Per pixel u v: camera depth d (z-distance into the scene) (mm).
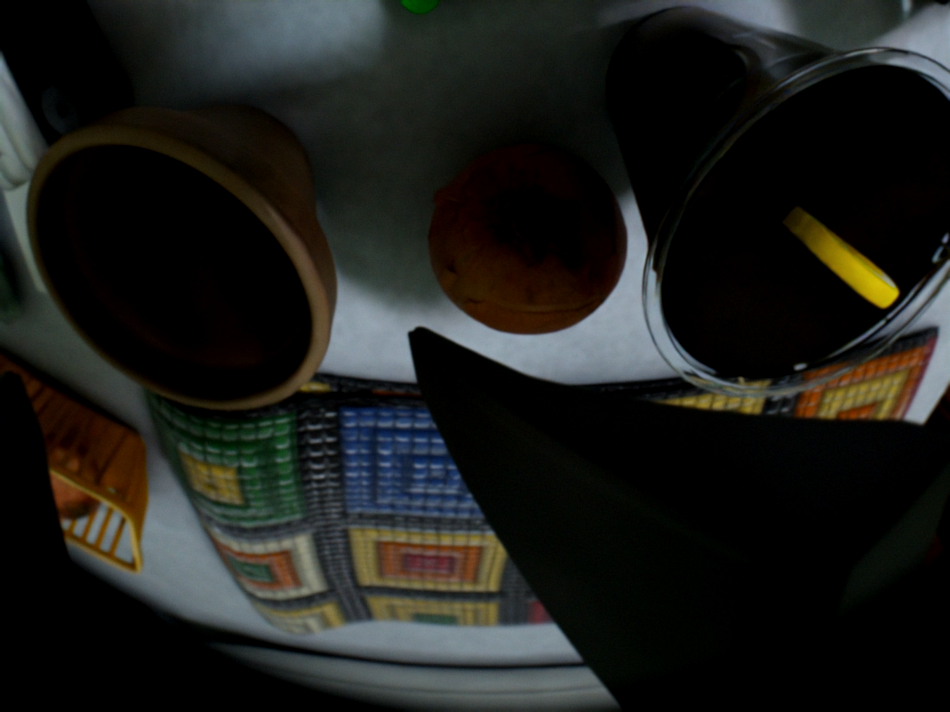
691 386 289
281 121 258
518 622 341
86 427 268
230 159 164
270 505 259
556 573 57
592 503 51
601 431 55
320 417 270
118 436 299
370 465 279
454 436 79
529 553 63
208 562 347
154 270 215
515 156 228
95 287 186
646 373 300
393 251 275
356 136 263
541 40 257
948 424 793
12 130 171
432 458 282
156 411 252
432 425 280
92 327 174
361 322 282
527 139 267
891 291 118
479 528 301
